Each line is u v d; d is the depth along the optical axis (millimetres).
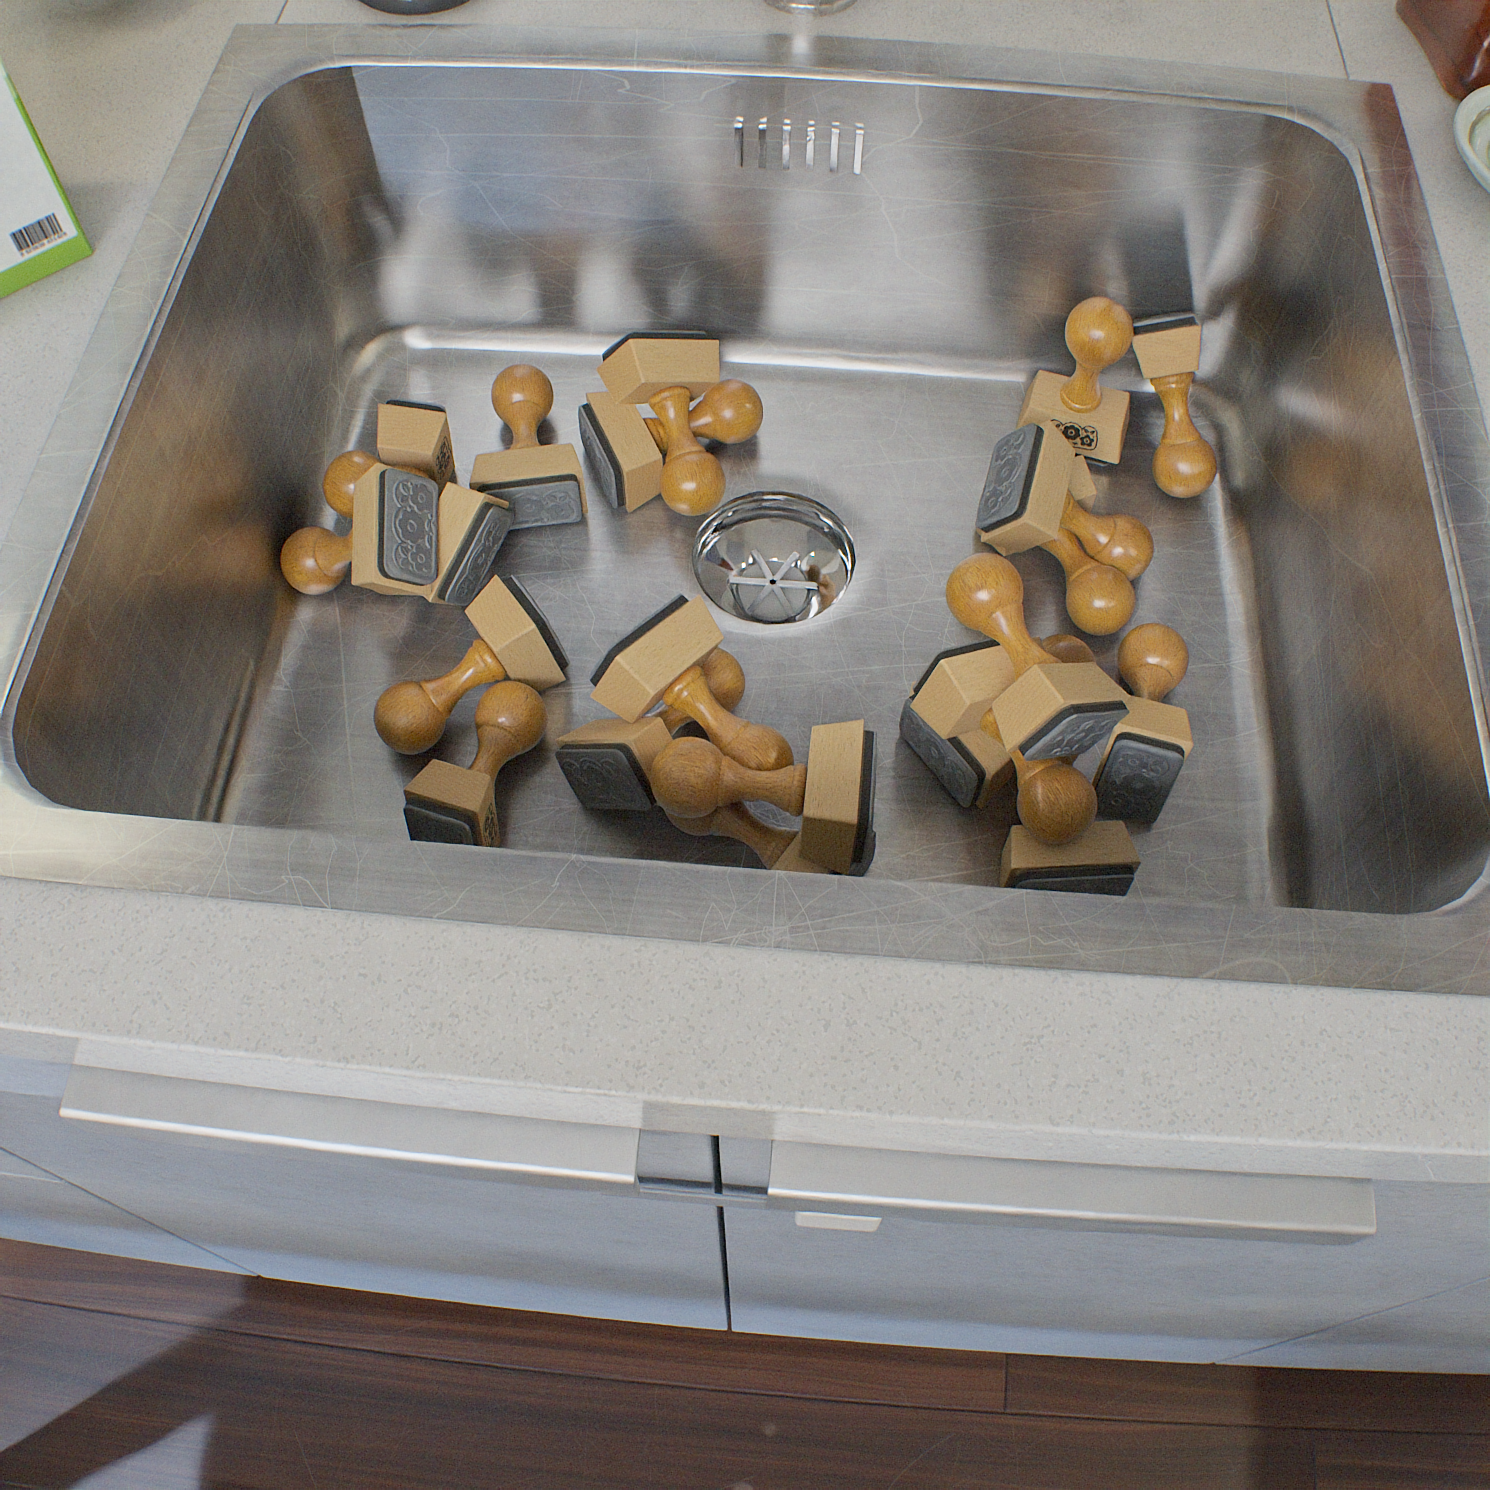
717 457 776
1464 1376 1188
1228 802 670
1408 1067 417
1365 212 603
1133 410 789
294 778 683
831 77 648
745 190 710
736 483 769
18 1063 539
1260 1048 421
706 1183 594
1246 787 672
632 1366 1213
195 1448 1178
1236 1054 420
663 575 738
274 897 447
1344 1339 920
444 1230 789
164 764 610
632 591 734
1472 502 518
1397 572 553
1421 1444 1163
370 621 727
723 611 732
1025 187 691
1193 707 696
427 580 681
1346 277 623
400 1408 1196
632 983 434
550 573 740
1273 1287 735
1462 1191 511
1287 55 655
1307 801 633
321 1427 1187
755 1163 550
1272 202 673
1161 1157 430
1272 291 707
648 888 447
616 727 644
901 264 742
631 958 438
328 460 770
